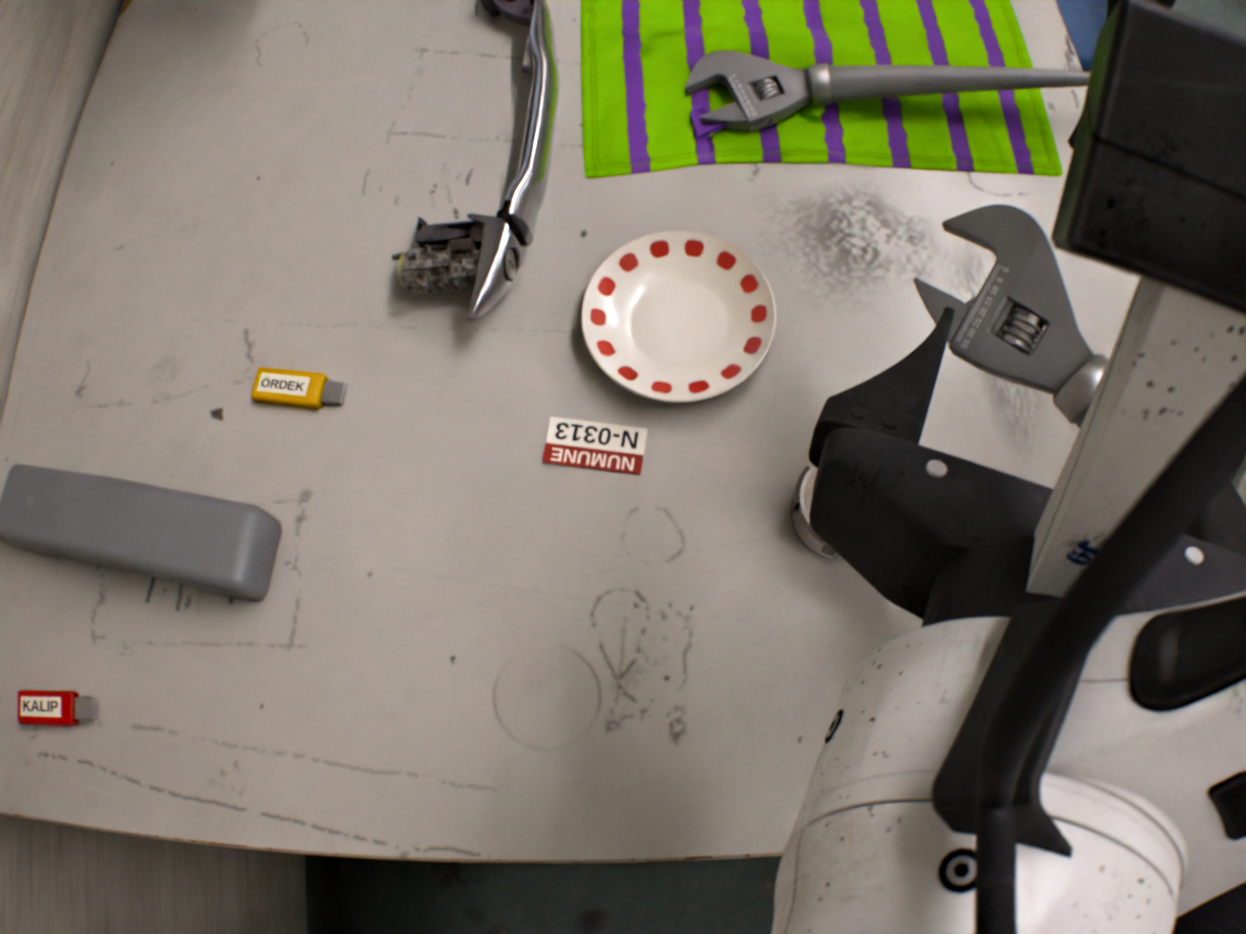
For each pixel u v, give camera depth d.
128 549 0.463
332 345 0.538
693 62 0.591
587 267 0.547
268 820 0.451
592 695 0.468
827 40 0.587
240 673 0.477
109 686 0.477
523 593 0.486
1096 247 0.148
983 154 0.563
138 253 0.570
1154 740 0.156
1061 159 0.561
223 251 0.565
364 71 0.608
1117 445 0.177
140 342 0.547
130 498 0.472
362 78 0.606
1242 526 0.261
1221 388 0.157
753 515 0.494
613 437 0.511
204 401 0.531
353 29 0.623
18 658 0.483
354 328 0.541
